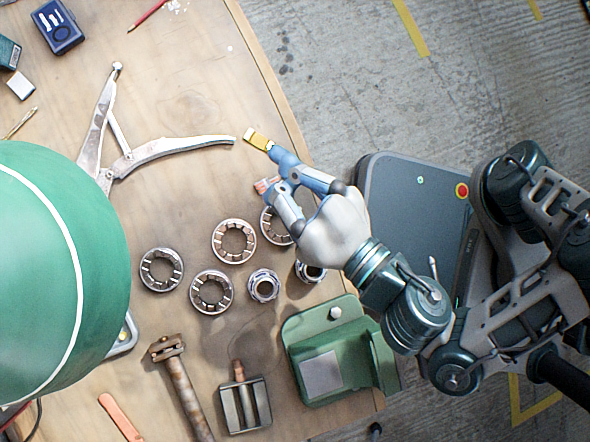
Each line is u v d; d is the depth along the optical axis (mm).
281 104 709
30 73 806
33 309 220
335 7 1414
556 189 377
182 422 820
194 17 723
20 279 215
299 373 683
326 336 693
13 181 230
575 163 1198
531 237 489
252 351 773
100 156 792
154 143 756
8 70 815
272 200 565
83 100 789
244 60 714
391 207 1248
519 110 1257
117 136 773
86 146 783
